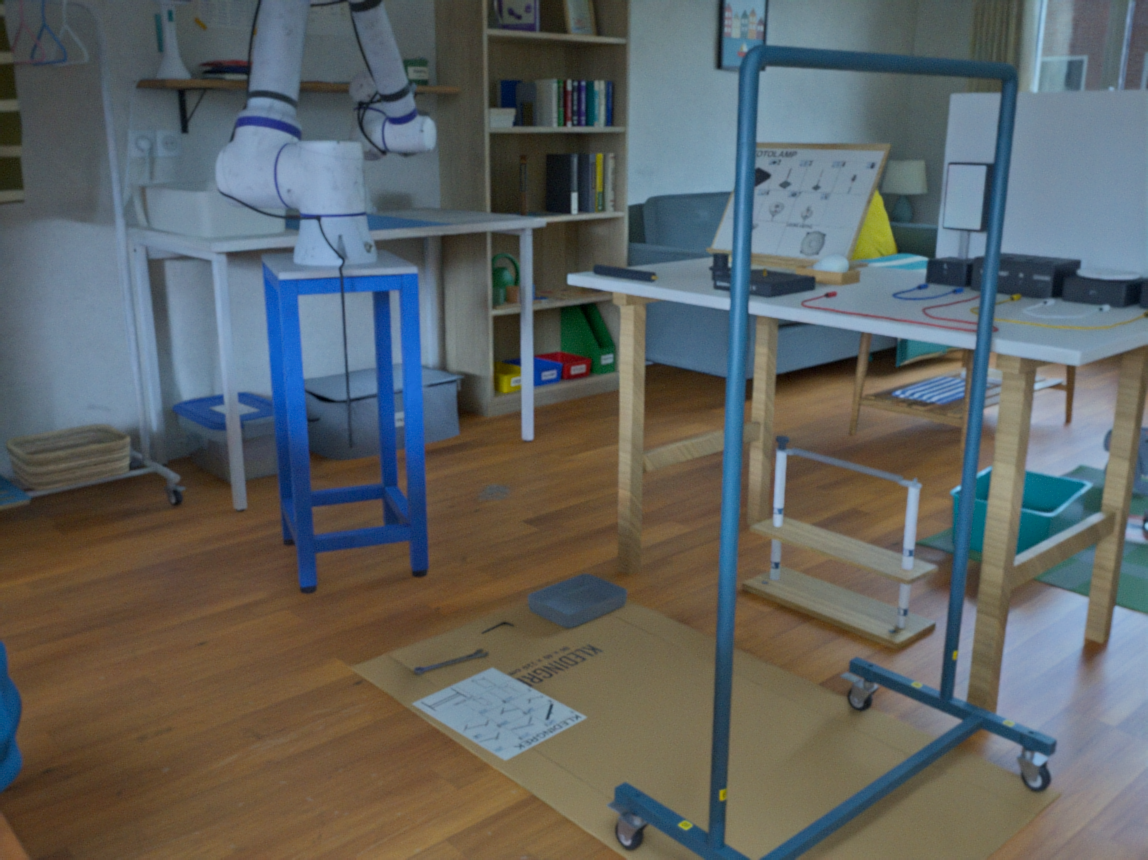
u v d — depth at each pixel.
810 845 1.604
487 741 2.029
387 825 1.793
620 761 1.967
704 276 2.616
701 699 2.180
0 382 3.335
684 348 4.526
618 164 4.511
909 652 2.384
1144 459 3.316
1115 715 2.131
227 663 2.330
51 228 3.344
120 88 3.395
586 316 4.785
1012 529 1.993
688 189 5.193
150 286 3.581
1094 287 2.201
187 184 3.515
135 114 3.441
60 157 3.320
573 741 2.031
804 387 4.783
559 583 2.634
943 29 6.047
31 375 3.391
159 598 2.648
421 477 2.704
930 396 3.898
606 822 1.795
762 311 2.226
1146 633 2.475
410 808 1.838
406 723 2.098
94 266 3.451
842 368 5.157
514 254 4.555
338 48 3.854
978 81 5.877
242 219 3.122
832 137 5.858
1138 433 2.312
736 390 1.386
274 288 2.791
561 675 2.274
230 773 1.936
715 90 5.179
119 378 3.574
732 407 1.393
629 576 2.782
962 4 5.942
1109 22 5.496
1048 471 3.630
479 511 3.247
